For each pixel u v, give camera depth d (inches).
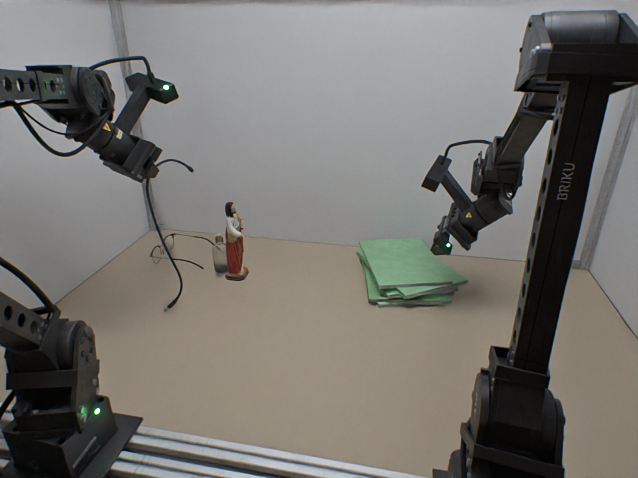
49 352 21.82
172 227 54.74
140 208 52.36
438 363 33.20
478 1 38.52
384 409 29.26
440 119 43.14
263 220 51.76
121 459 24.79
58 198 39.76
